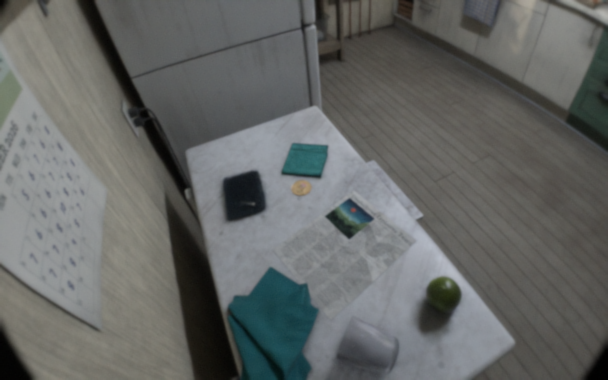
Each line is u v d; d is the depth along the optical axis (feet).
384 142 7.327
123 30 2.855
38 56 1.572
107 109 2.584
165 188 3.741
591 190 5.717
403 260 2.254
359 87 9.163
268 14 3.391
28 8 1.531
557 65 6.682
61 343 1.001
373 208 2.610
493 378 3.755
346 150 3.158
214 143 3.442
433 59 10.025
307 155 3.121
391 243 2.359
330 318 2.008
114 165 2.313
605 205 5.415
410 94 8.663
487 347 1.765
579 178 5.974
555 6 6.148
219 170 3.122
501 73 8.539
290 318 2.003
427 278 2.137
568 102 6.748
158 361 1.742
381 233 2.430
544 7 6.413
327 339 1.918
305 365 1.803
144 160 3.247
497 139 7.050
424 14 10.267
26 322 0.862
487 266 4.922
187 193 3.048
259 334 1.914
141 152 3.239
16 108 1.214
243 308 2.064
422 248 2.306
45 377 0.816
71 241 1.349
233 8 3.191
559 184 5.929
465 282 2.087
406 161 6.816
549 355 3.811
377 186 2.780
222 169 3.128
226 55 3.491
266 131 3.510
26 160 1.192
